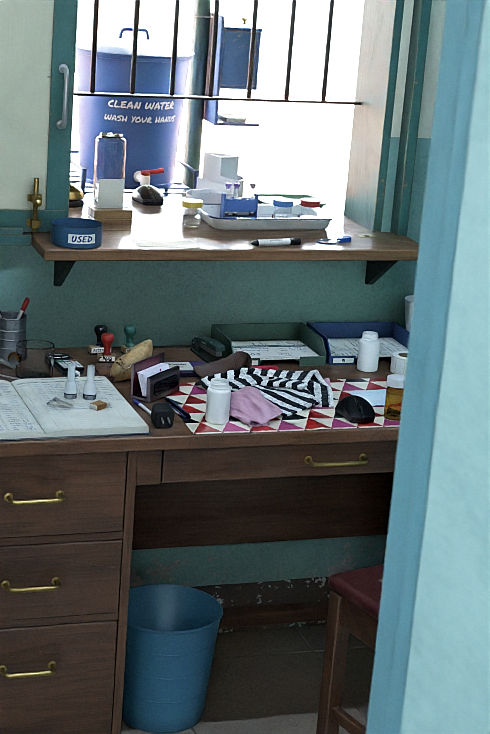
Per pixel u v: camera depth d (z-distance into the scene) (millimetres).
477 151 824
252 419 3269
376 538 4125
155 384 3346
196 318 3789
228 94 13036
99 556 3207
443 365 866
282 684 3826
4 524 3123
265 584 4062
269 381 3470
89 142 5333
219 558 3998
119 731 3345
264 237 3712
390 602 1051
